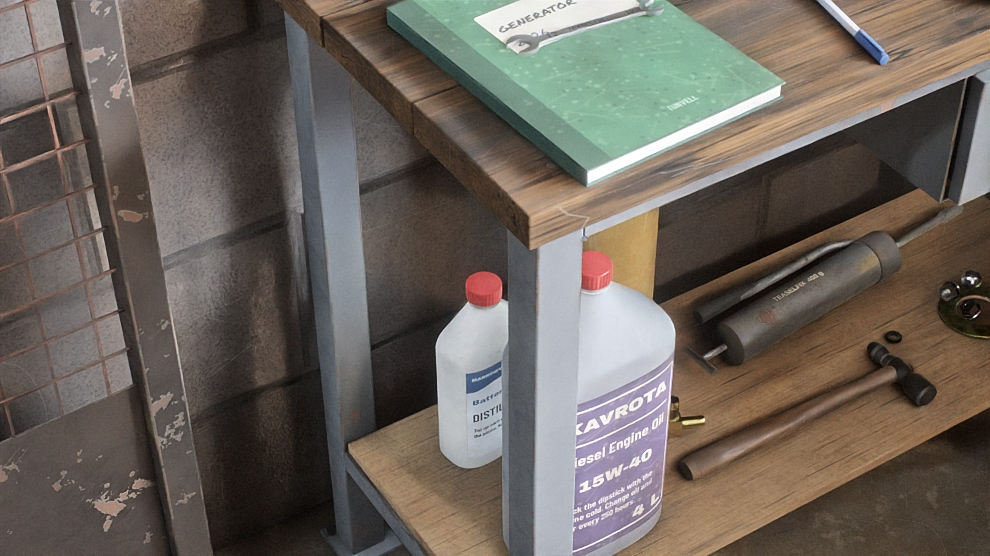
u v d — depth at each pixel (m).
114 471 1.773
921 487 2.212
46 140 1.663
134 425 1.754
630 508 1.833
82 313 1.809
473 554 1.872
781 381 2.067
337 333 1.890
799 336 2.125
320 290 1.870
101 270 1.791
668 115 1.364
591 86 1.395
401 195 1.964
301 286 1.967
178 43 1.684
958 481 2.219
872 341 2.117
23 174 1.671
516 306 1.445
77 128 1.675
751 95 1.384
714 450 1.951
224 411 2.009
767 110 1.397
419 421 2.023
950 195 1.655
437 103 1.408
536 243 1.319
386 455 1.983
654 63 1.419
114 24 1.454
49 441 1.699
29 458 1.696
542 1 1.491
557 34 1.445
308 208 1.807
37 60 1.454
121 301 1.656
